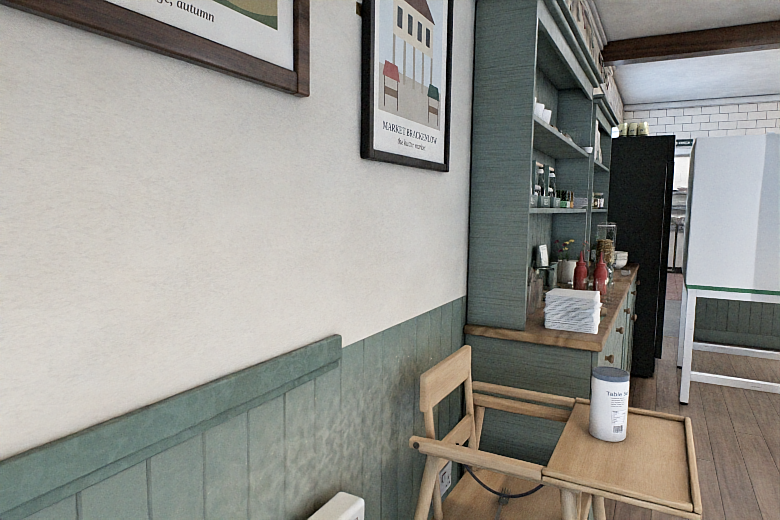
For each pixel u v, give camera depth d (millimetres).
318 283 989
